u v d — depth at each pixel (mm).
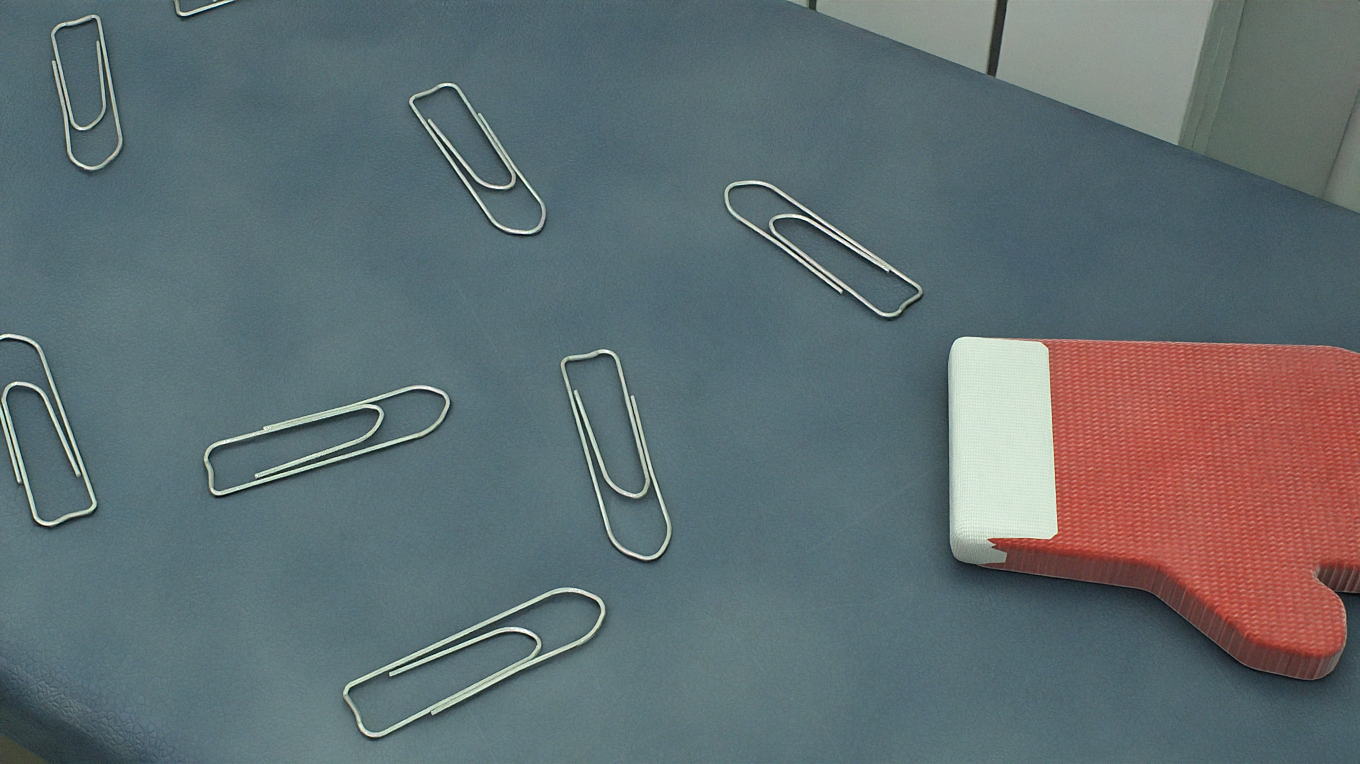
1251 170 890
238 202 658
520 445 594
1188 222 646
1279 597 540
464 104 685
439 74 695
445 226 650
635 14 713
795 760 527
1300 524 555
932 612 555
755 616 555
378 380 610
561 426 598
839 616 555
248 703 540
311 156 671
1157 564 548
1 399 607
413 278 636
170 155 672
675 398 604
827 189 658
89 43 708
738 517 576
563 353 616
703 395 604
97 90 692
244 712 539
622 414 600
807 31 706
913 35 785
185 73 697
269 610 559
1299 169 876
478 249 643
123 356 617
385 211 654
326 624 556
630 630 553
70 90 693
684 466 588
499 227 647
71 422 601
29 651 553
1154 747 528
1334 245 639
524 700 540
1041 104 683
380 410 599
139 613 559
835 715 535
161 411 604
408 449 593
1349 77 832
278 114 684
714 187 659
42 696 548
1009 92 687
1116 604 556
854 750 529
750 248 642
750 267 637
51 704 547
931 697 538
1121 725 532
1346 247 638
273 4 719
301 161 669
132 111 686
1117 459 570
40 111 686
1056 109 681
